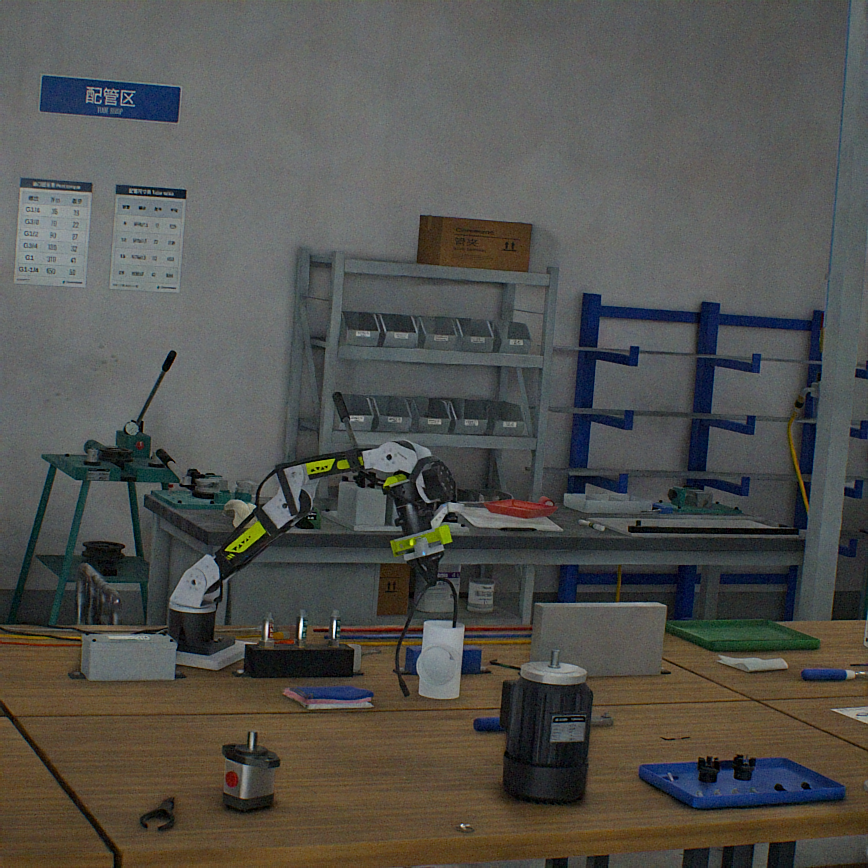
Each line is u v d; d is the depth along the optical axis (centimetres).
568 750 317.1
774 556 644.5
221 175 833.3
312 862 287.5
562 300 901.5
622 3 895.5
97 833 283.6
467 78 870.8
